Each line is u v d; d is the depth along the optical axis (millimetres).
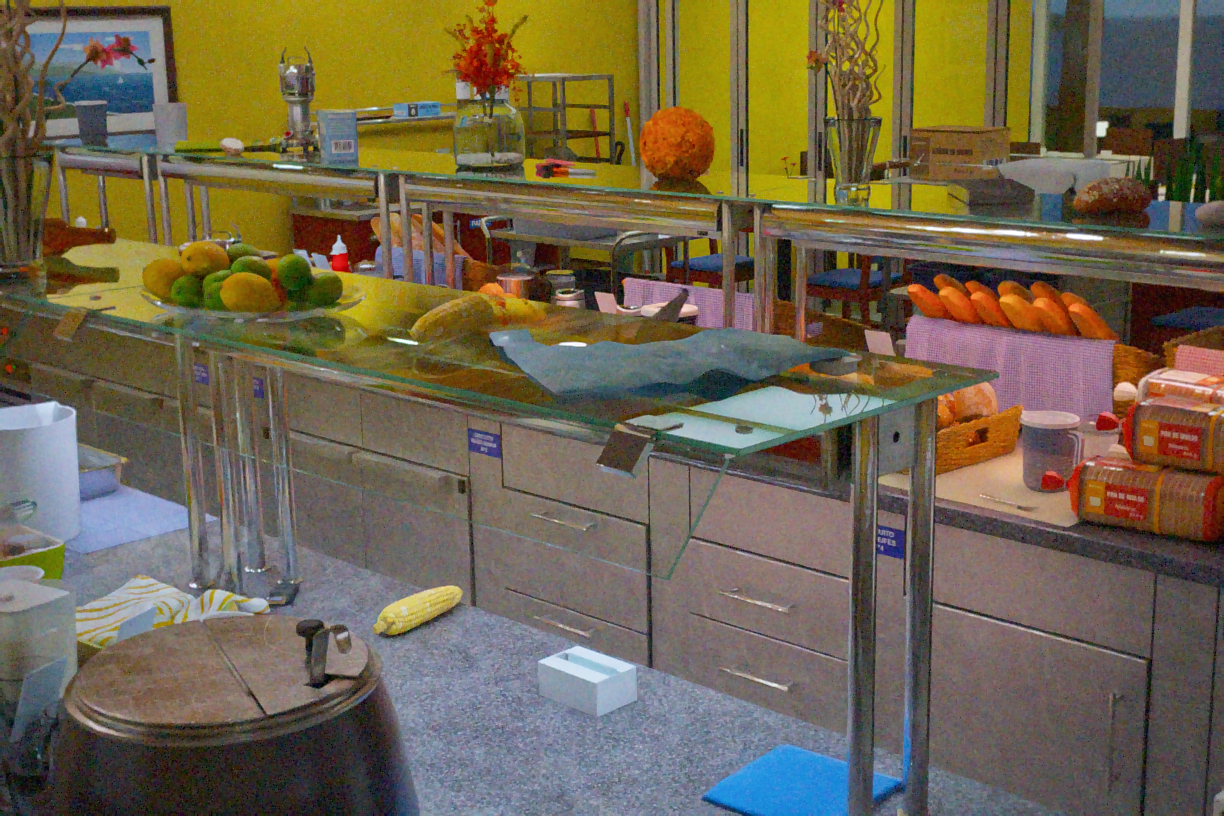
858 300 8510
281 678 1488
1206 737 3034
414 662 2468
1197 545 3030
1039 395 3799
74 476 3079
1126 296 5864
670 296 4565
